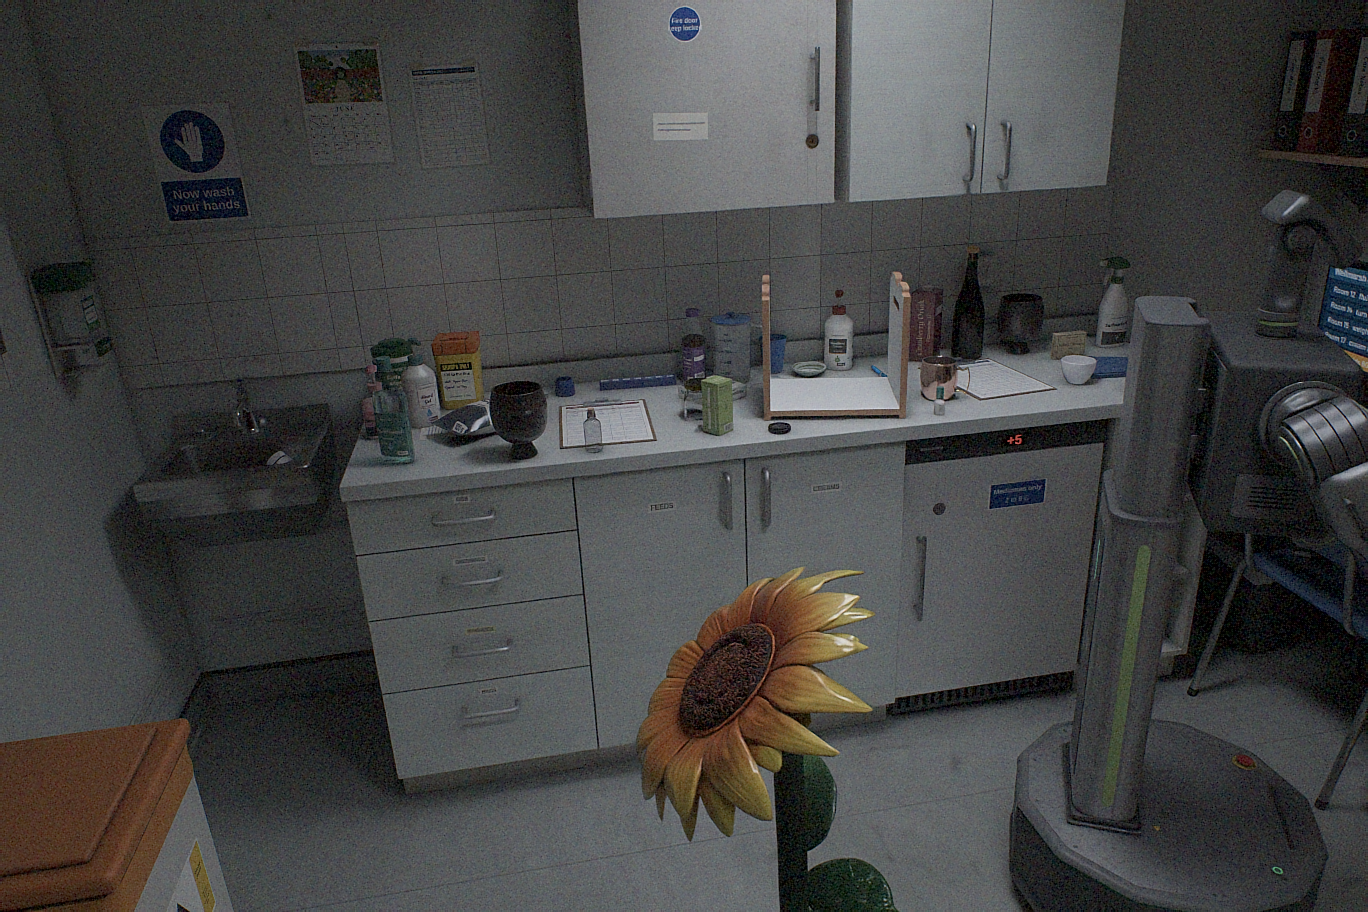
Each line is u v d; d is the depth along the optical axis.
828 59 2.290
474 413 2.313
